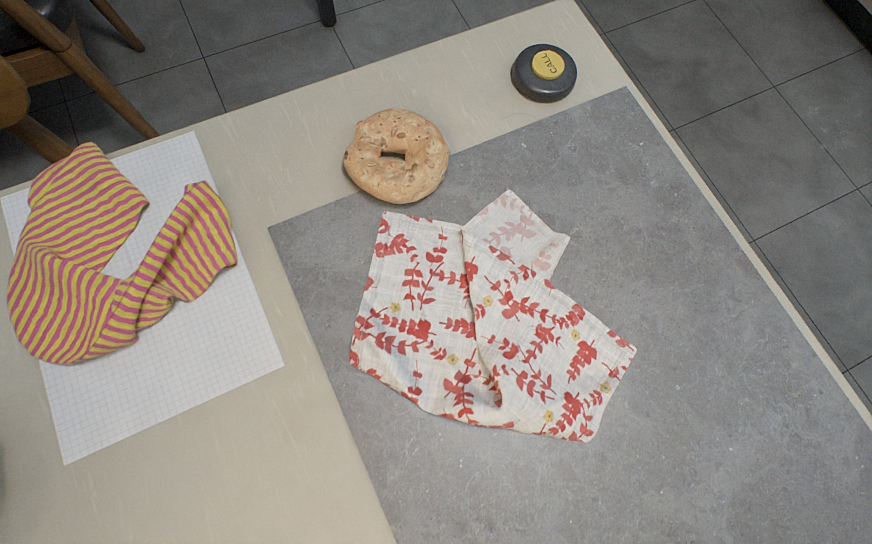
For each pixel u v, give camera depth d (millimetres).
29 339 337
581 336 355
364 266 367
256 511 313
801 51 1434
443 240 377
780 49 1432
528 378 322
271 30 1348
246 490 317
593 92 436
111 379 334
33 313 343
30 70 846
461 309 359
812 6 1496
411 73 431
